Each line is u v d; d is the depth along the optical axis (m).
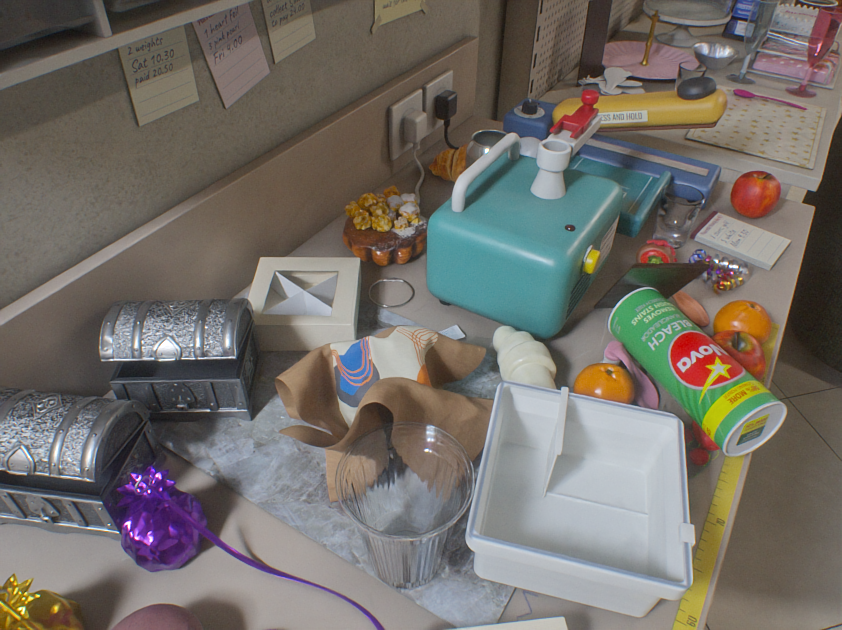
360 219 0.810
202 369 0.647
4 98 0.486
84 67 0.532
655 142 1.178
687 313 0.736
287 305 0.714
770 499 1.597
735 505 0.563
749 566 1.462
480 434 0.573
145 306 0.590
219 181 0.705
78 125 0.546
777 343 0.722
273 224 0.789
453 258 0.693
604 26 1.300
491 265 0.670
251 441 0.607
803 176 1.075
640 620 0.486
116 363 0.650
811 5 1.614
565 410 0.539
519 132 1.002
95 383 0.635
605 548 0.528
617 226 0.821
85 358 0.614
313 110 0.811
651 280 0.639
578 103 0.955
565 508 0.554
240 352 0.614
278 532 0.539
